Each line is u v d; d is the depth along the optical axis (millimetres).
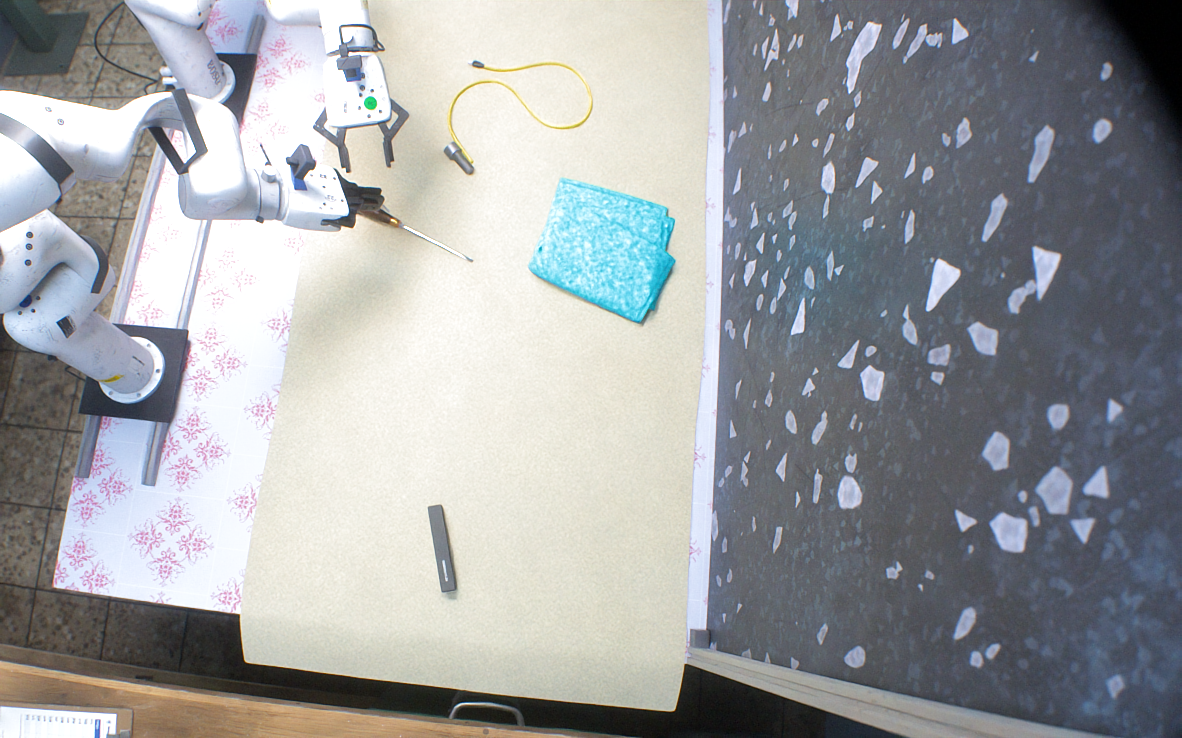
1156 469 339
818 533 775
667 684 1131
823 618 738
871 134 718
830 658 711
